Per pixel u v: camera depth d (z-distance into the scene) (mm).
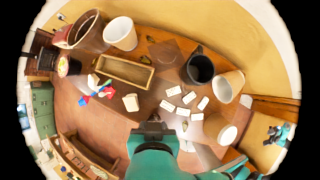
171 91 302
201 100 302
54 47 1093
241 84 214
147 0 178
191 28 257
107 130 1204
